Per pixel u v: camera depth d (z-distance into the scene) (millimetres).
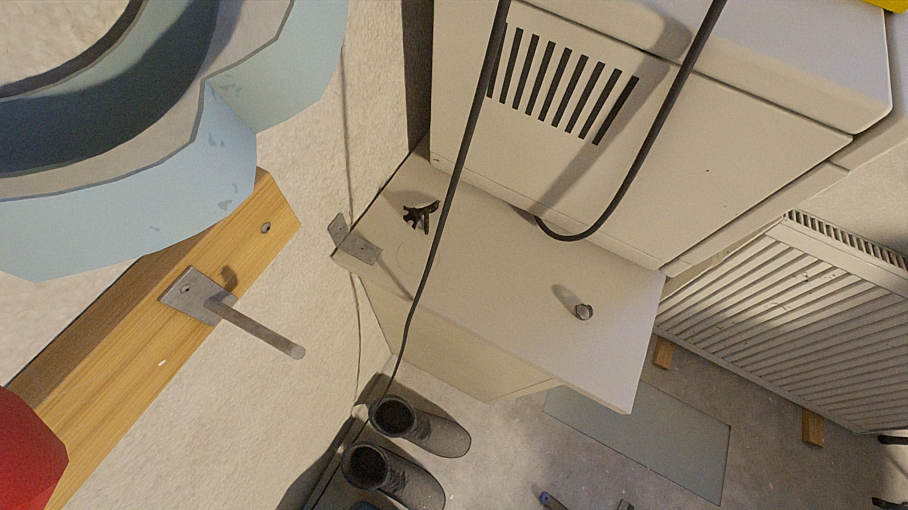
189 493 371
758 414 1199
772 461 1140
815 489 1118
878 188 690
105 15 140
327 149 315
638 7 229
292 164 282
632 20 234
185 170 116
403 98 402
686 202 329
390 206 448
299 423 597
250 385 384
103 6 139
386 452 944
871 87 217
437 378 1141
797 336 981
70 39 134
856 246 757
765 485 1108
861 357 944
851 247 751
